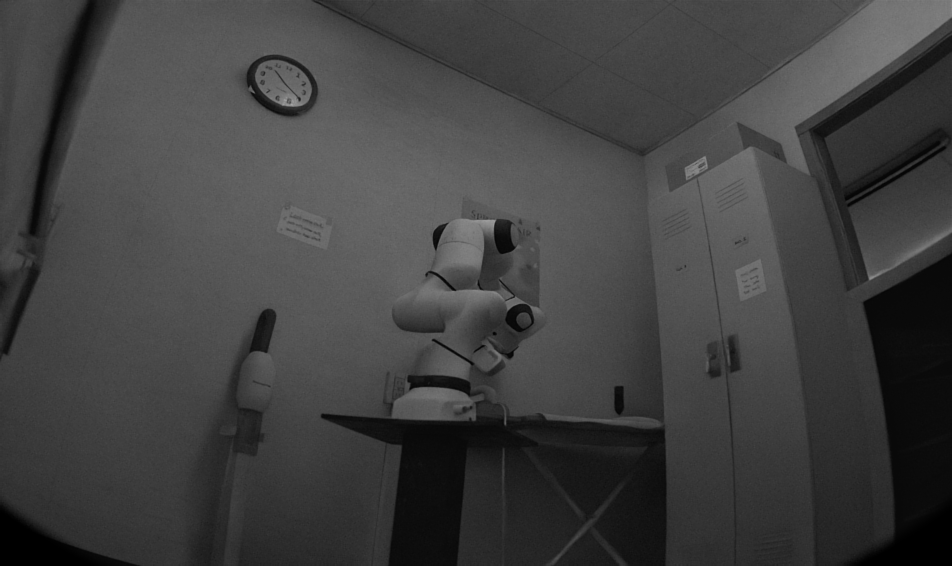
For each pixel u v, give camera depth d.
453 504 0.922
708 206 2.132
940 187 3.585
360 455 1.422
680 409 1.627
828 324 1.640
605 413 1.964
